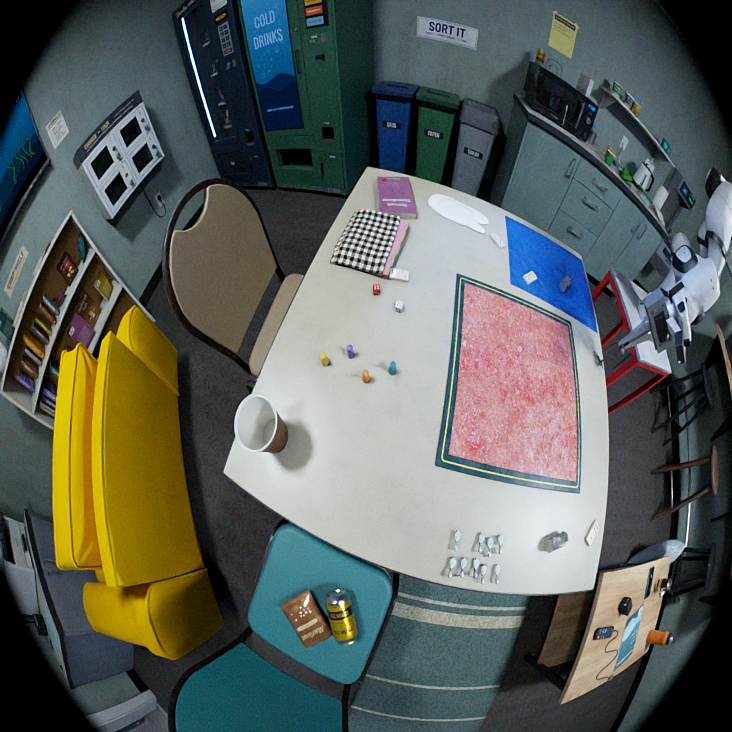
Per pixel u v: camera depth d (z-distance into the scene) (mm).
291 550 530
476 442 397
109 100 477
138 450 592
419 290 533
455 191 698
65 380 346
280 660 675
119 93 530
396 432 416
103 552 263
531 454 378
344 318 508
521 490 359
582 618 511
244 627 732
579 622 507
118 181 890
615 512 804
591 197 1017
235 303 685
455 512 357
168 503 673
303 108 1270
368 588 491
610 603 341
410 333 491
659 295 234
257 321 1405
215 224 554
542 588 273
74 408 352
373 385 450
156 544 496
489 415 414
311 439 413
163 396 900
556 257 592
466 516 352
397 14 1008
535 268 567
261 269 776
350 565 517
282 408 436
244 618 755
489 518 346
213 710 143
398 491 376
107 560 258
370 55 1268
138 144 829
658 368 445
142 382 736
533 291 534
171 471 784
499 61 1021
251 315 763
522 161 1172
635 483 832
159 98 912
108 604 270
